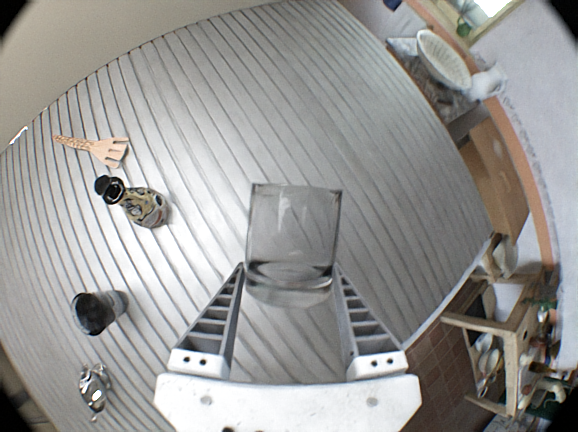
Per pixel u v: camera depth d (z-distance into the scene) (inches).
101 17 14.11
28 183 16.55
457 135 57.28
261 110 23.90
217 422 3.22
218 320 5.73
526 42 23.19
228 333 5.46
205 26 24.34
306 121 24.75
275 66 25.59
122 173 19.85
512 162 42.02
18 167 16.19
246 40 25.10
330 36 28.13
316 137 24.67
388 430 3.02
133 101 21.47
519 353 34.25
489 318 61.61
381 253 24.22
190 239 20.50
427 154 28.01
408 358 60.40
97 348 16.36
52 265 16.60
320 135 24.82
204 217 21.52
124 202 13.34
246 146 23.28
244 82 24.02
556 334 36.64
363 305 6.38
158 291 19.09
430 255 25.68
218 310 6.08
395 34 52.52
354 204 24.90
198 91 22.75
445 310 65.78
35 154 17.34
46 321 14.99
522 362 32.77
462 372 64.51
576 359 24.93
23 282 14.88
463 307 60.58
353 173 25.02
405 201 25.92
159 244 20.21
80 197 18.39
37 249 16.25
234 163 22.89
